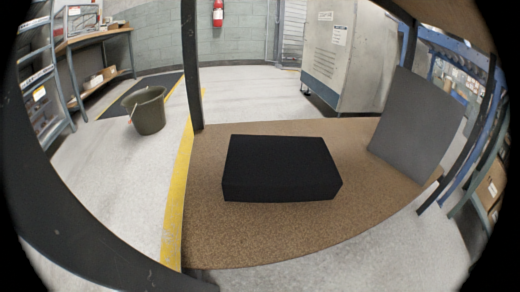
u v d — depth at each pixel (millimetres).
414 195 297
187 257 218
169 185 640
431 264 208
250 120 1098
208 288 226
